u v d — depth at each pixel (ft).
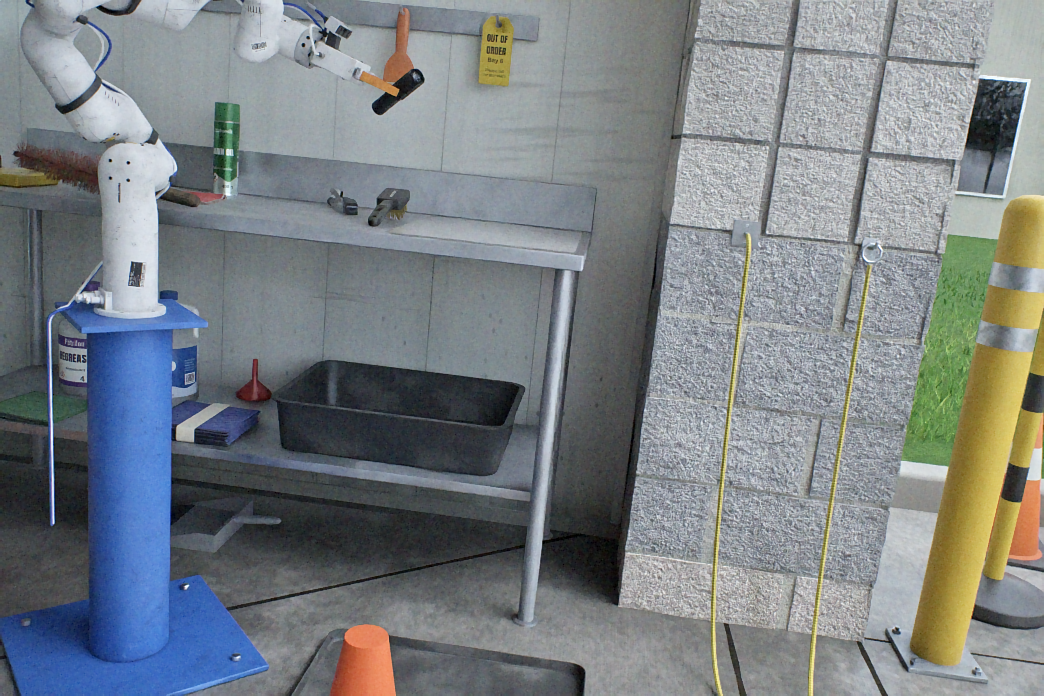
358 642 3.698
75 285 8.557
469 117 7.834
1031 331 6.214
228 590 6.879
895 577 8.285
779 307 6.599
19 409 7.242
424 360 8.345
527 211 7.882
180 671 5.762
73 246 8.476
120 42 8.018
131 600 5.713
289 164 8.019
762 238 6.501
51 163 6.692
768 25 6.189
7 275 8.611
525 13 7.601
